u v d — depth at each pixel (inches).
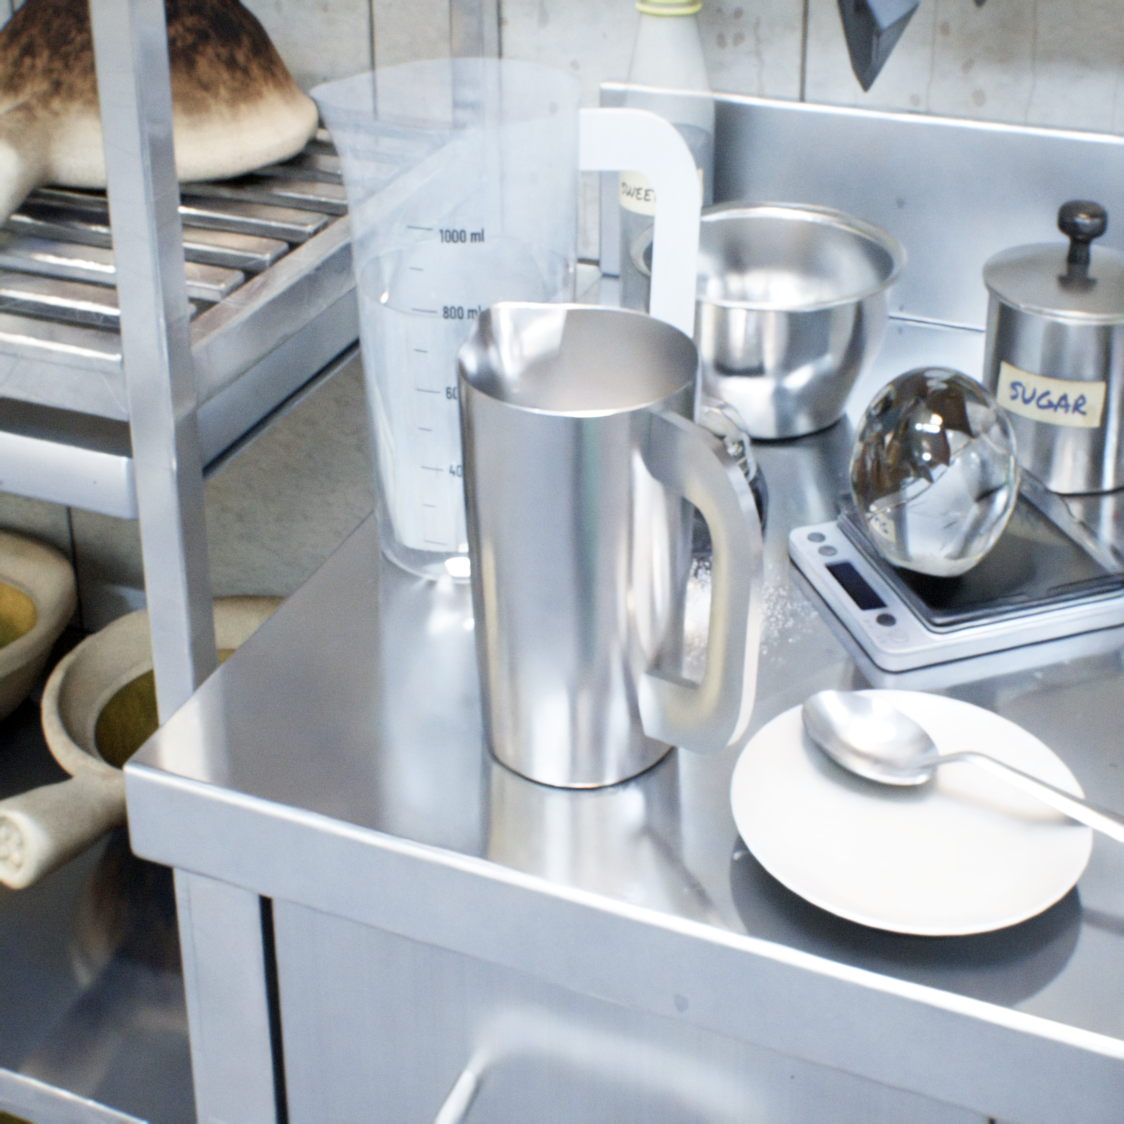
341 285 37.92
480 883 24.78
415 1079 28.39
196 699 28.33
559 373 27.51
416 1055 28.21
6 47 40.26
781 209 39.12
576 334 27.33
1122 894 24.07
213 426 35.67
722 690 24.16
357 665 29.15
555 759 25.99
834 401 35.88
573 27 43.54
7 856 41.72
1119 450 33.86
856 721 26.72
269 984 29.09
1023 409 33.92
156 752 27.10
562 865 24.70
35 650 49.37
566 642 25.18
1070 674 28.73
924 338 40.84
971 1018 22.31
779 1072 25.46
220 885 28.51
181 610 33.51
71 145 38.85
